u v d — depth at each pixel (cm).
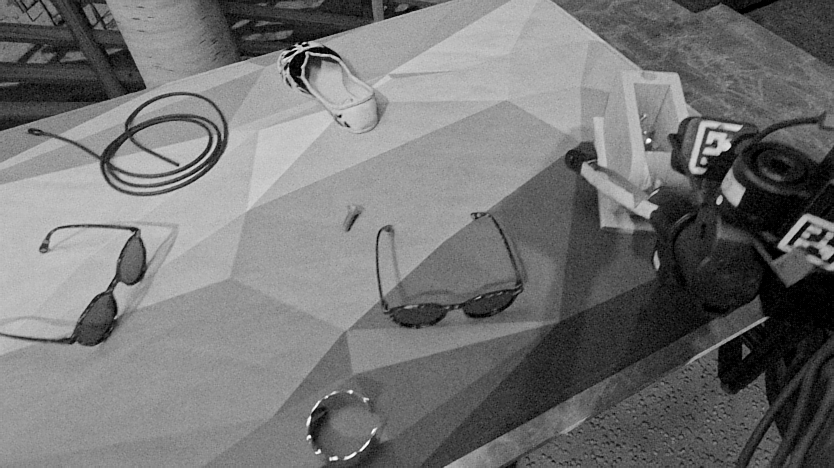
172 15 137.2
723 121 39.9
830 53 209.1
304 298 58.6
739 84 80.0
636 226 62.2
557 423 49.3
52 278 61.4
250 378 53.0
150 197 69.1
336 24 207.6
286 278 60.4
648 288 58.0
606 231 63.2
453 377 52.3
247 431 49.7
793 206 29.9
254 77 85.0
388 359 53.8
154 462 48.2
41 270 62.2
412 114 77.9
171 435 49.7
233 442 49.1
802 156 30.9
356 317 56.9
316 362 53.8
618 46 87.3
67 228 61.4
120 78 181.5
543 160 71.0
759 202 30.4
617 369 52.3
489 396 51.0
